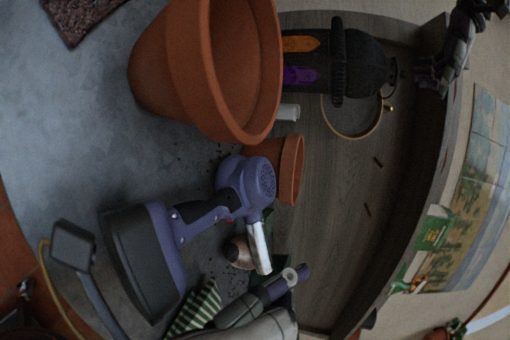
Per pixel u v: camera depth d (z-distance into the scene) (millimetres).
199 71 68
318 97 452
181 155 207
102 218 87
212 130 98
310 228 610
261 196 231
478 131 224
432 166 243
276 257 523
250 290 126
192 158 226
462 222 325
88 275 51
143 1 109
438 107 212
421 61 192
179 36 63
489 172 212
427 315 497
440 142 213
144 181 159
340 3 351
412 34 240
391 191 435
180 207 154
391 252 390
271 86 168
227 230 339
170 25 63
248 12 131
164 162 182
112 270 120
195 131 225
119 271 97
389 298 595
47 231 61
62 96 68
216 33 153
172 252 113
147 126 155
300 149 384
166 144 182
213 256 298
